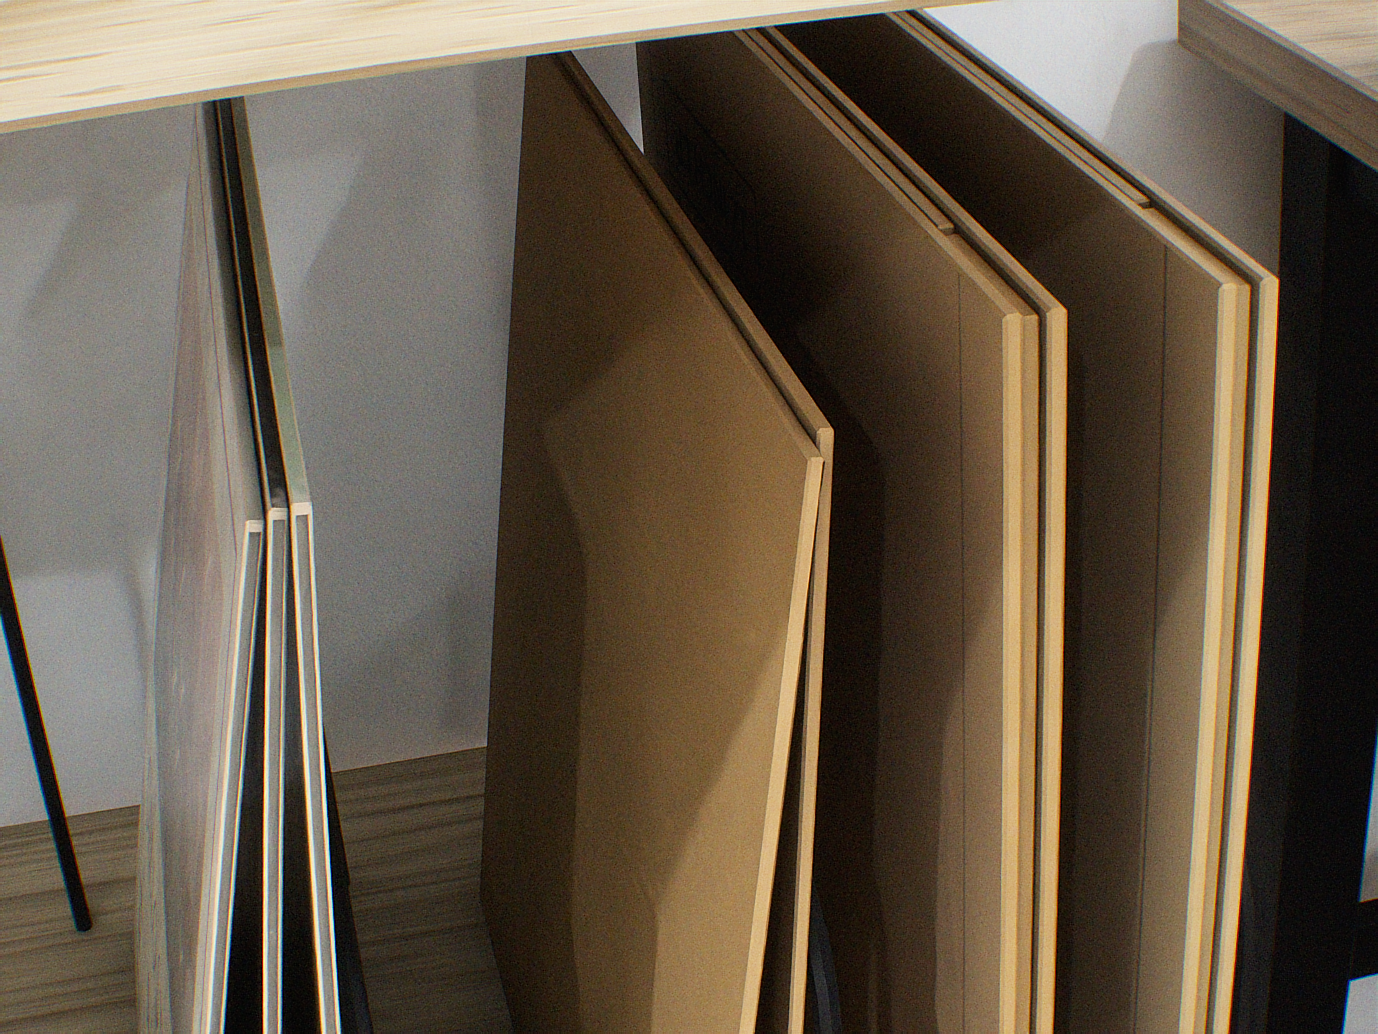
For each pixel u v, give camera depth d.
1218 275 0.404
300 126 0.791
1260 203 0.890
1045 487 0.411
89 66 0.260
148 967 0.681
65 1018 0.754
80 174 0.780
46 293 0.796
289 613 0.424
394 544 0.871
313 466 0.849
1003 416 0.402
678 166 0.660
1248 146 0.878
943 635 0.463
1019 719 0.431
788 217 0.537
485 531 0.877
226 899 0.431
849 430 0.512
